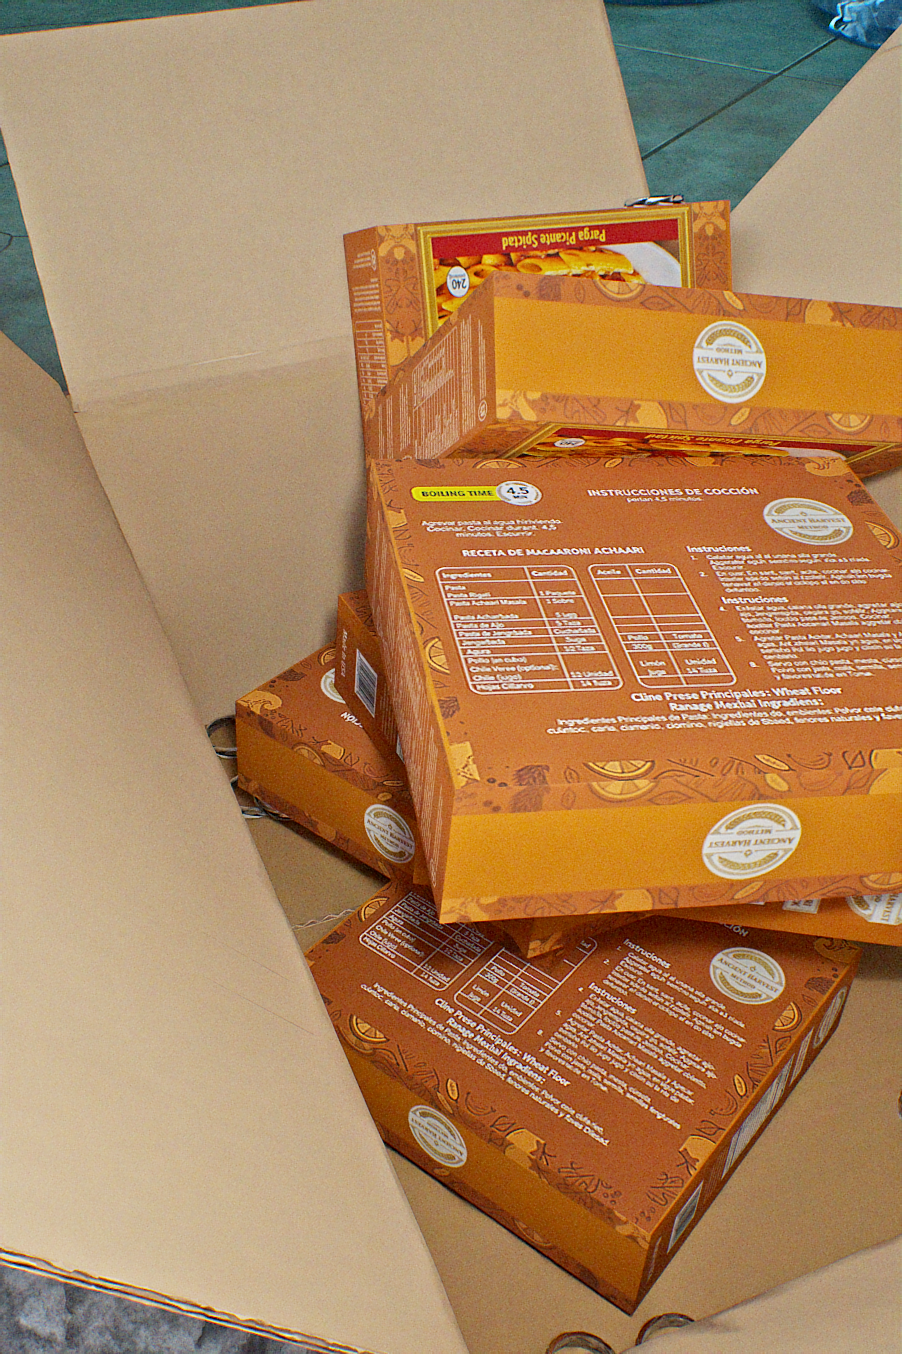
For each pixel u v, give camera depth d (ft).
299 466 1.711
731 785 0.917
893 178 1.586
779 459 1.267
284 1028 0.818
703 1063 1.318
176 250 1.591
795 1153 1.398
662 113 3.905
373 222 1.658
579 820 0.914
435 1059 1.305
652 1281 1.254
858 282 1.561
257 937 0.881
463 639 1.007
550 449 1.232
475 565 1.086
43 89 1.566
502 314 1.131
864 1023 1.531
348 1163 0.762
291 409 1.660
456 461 1.214
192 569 1.739
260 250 1.618
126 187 1.582
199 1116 0.667
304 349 1.625
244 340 1.603
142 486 1.645
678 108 3.938
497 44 1.720
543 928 1.236
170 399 1.593
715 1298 1.284
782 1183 1.373
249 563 1.767
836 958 1.435
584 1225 1.224
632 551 1.121
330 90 1.656
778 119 3.865
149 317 1.576
